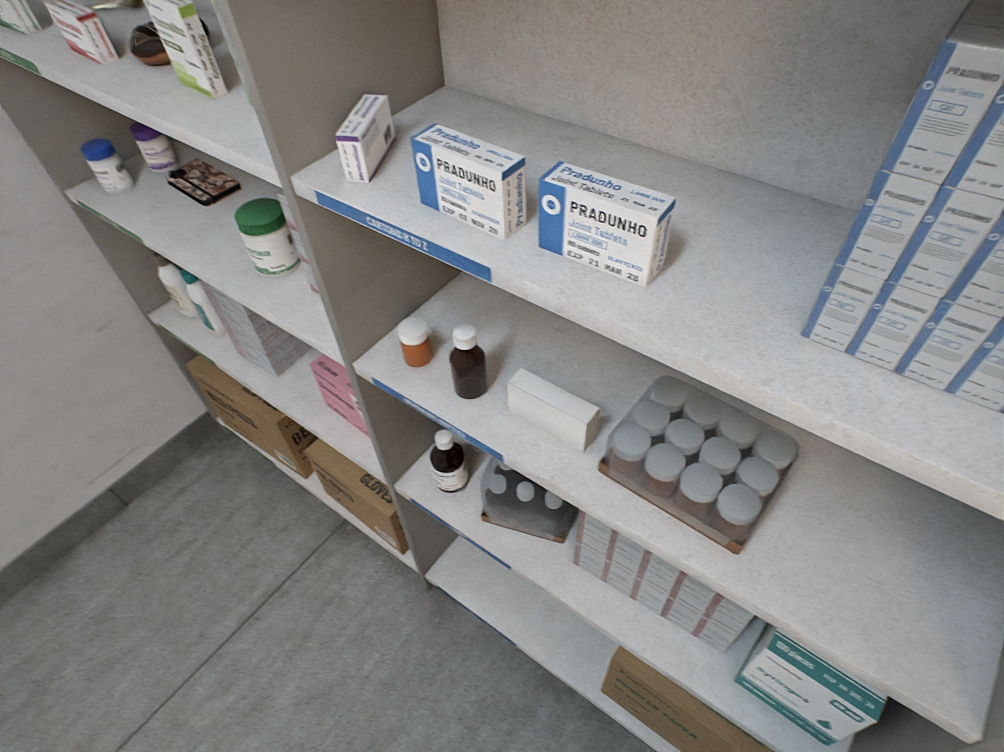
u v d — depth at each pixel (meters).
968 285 0.380
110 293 1.452
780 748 0.858
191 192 1.180
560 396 0.758
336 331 0.846
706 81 0.586
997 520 0.697
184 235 1.118
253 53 0.567
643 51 0.604
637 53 0.609
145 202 1.195
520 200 0.558
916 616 0.633
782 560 0.677
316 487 1.659
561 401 0.753
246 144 0.710
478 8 0.685
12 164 1.189
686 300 0.509
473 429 0.809
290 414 1.283
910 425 0.420
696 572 0.679
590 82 0.661
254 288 1.013
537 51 0.675
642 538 0.703
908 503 0.714
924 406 0.430
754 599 0.650
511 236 0.574
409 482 1.162
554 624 1.399
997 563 0.665
